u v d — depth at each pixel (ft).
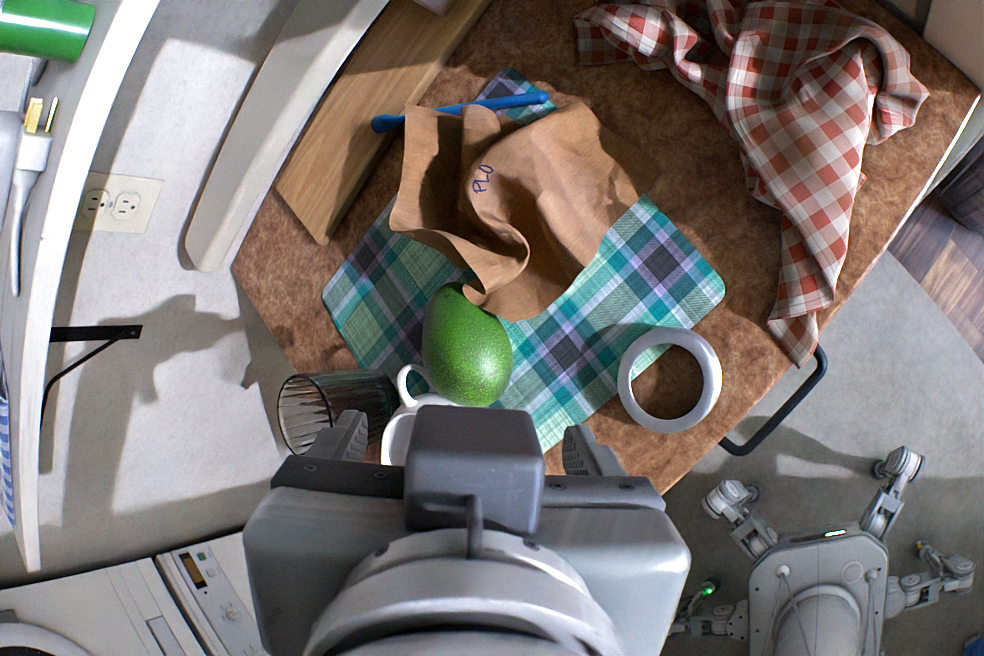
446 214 1.572
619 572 0.397
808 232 0.991
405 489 0.411
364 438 0.803
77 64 0.654
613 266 1.349
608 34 1.208
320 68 1.367
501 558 0.356
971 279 2.787
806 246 1.002
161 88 1.435
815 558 2.725
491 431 0.453
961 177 2.249
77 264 1.634
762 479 3.750
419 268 1.664
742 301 1.187
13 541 2.195
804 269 1.024
